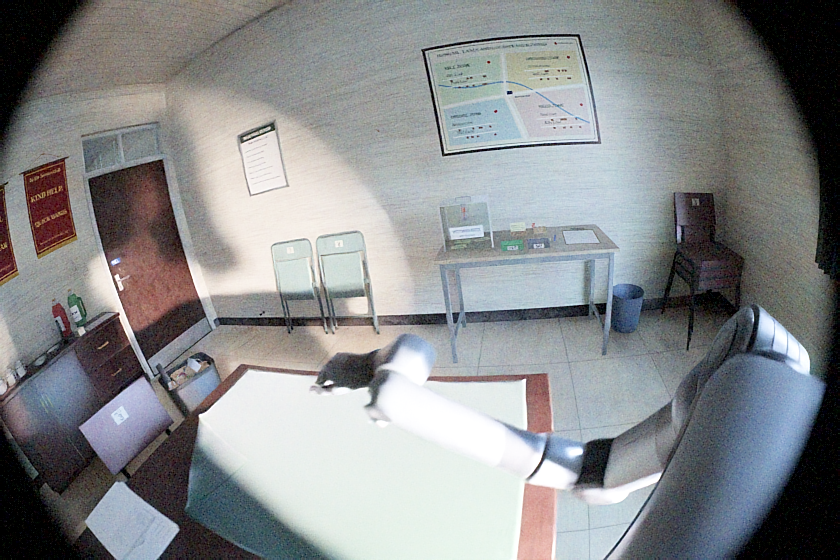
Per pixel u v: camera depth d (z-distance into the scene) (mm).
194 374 1727
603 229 2163
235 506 572
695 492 62
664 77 1558
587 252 1707
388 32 1996
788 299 1002
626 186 1992
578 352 2047
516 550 421
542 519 468
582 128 1932
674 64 1476
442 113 2159
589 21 1578
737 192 1532
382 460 695
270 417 884
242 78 2388
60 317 1528
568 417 1556
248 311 3381
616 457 304
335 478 656
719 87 1352
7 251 1059
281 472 680
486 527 484
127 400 925
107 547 334
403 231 2587
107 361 1779
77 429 1341
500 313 2629
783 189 950
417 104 2182
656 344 1857
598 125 1880
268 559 445
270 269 3074
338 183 2568
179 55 2158
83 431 695
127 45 1449
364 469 675
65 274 1708
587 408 1571
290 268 2903
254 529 515
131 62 1749
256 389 1027
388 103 2227
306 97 2345
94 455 1453
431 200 2437
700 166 1715
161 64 2135
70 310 1668
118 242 2307
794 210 870
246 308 3373
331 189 2603
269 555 454
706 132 1589
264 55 2260
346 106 2307
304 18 2059
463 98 2079
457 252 2057
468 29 1860
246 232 2990
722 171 1646
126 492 532
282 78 2318
